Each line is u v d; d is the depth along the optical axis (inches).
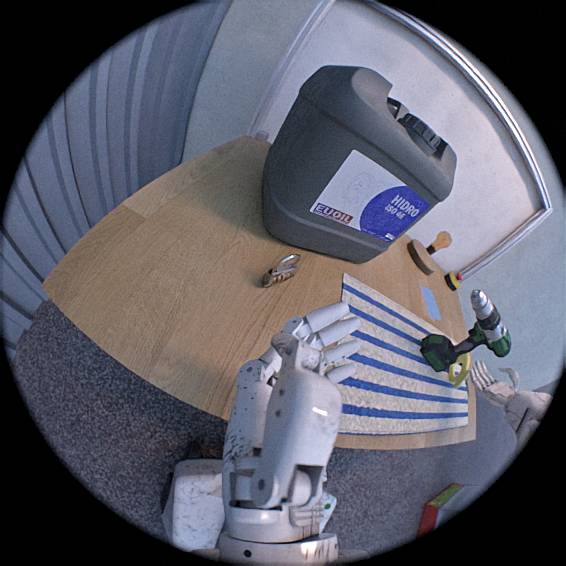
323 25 10.97
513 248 32.55
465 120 14.24
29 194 10.18
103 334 7.10
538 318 39.75
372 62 13.81
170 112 30.81
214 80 29.60
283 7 13.84
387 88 6.92
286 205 12.74
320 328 5.27
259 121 23.00
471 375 13.22
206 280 11.44
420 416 12.56
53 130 8.86
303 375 2.35
